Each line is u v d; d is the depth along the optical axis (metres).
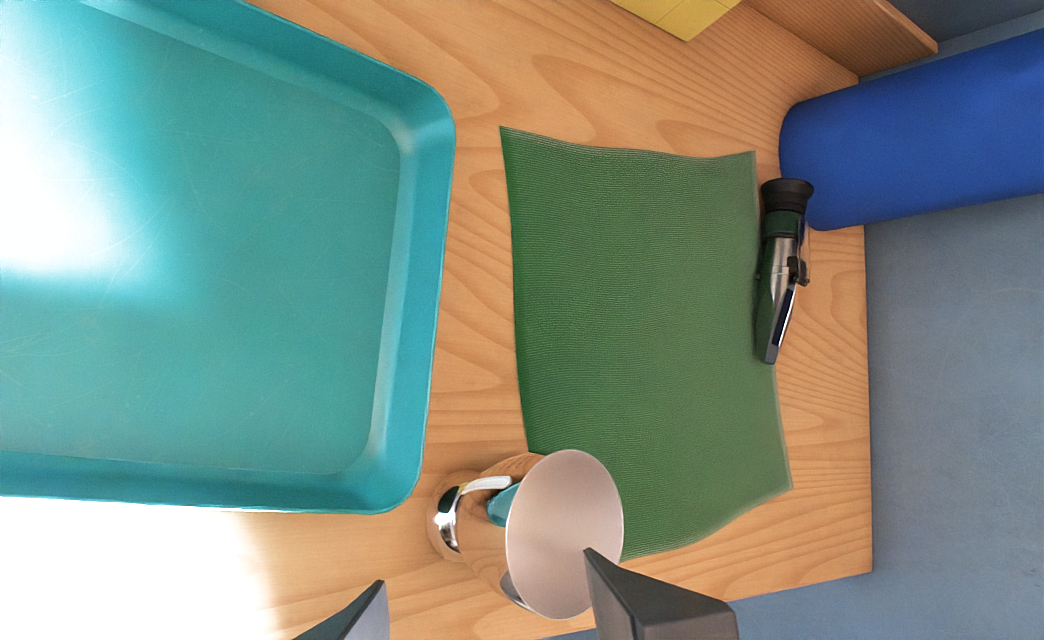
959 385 0.710
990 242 0.703
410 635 0.415
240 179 0.374
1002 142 0.566
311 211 0.396
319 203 0.400
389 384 0.413
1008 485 0.669
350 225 0.410
